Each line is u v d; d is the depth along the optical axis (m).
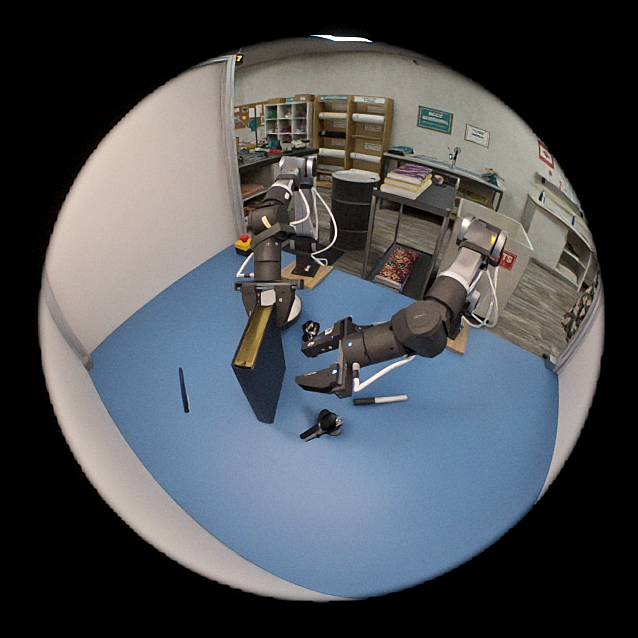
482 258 0.358
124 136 0.418
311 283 0.883
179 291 0.867
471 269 0.351
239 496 0.415
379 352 0.355
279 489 0.434
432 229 3.037
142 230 0.687
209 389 0.593
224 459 0.471
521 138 1.936
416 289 1.848
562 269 2.427
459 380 0.623
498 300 1.589
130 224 0.633
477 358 0.675
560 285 2.386
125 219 0.607
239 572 0.220
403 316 0.336
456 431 0.520
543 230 2.309
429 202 1.289
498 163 2.529
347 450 0.500
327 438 0.520
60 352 0.362
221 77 0.556
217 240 1.024
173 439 0.487
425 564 0.287
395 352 0.349
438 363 0.665
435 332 0.316
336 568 0.307
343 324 0.457
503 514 0.331
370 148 3.481
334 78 2.802
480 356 0.681
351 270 2.253
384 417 0.556
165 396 0.565
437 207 1.177
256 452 0.489
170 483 0.408
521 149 2.092
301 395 0.595
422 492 0.423
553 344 1.645
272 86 3.305
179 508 0.359
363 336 0.371
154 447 0.463
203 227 0.926
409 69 2.122
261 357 0.415
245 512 0.391
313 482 0.449
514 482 0.392
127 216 0.609
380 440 0.516
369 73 2.496
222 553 0.273
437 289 0.344
